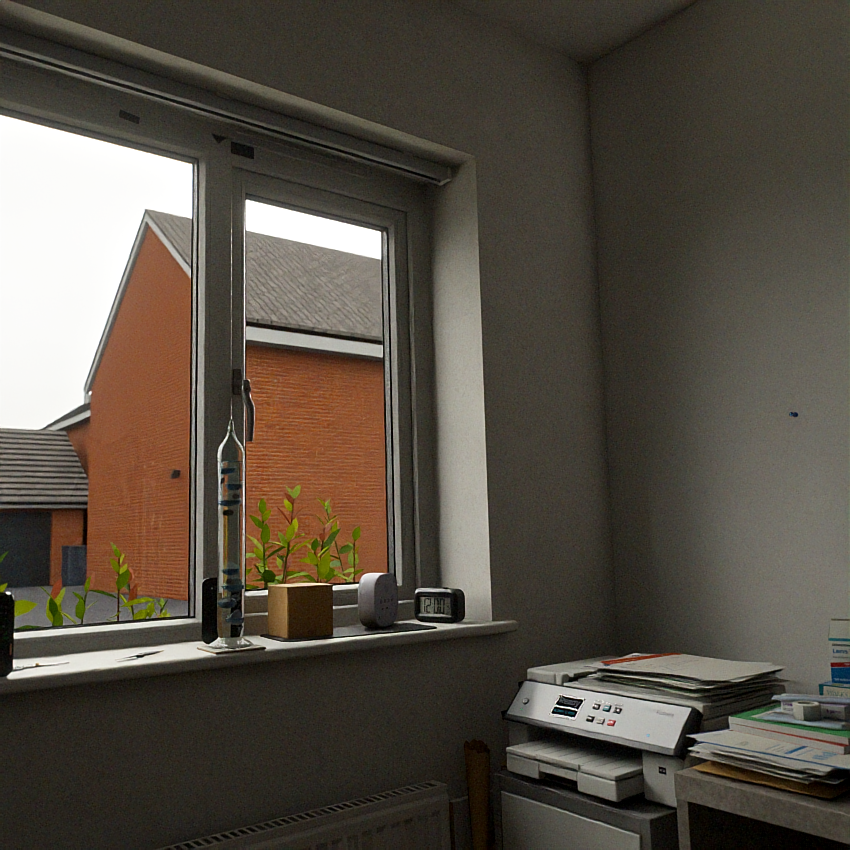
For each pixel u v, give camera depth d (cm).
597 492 226.1
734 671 163.0
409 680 182.0
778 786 127.9
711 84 211.4
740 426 199.7
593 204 239.2
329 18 189.6
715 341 206.3
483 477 203.4
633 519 222.6
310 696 167.1
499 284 212.6
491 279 211.1
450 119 208.9
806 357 187.9
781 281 193.6
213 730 154.4
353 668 173.9
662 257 220.1
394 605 193.9
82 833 138.9
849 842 116.6
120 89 170.3
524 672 202.6
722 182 207.3
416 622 200.1
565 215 231.3
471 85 214.8
